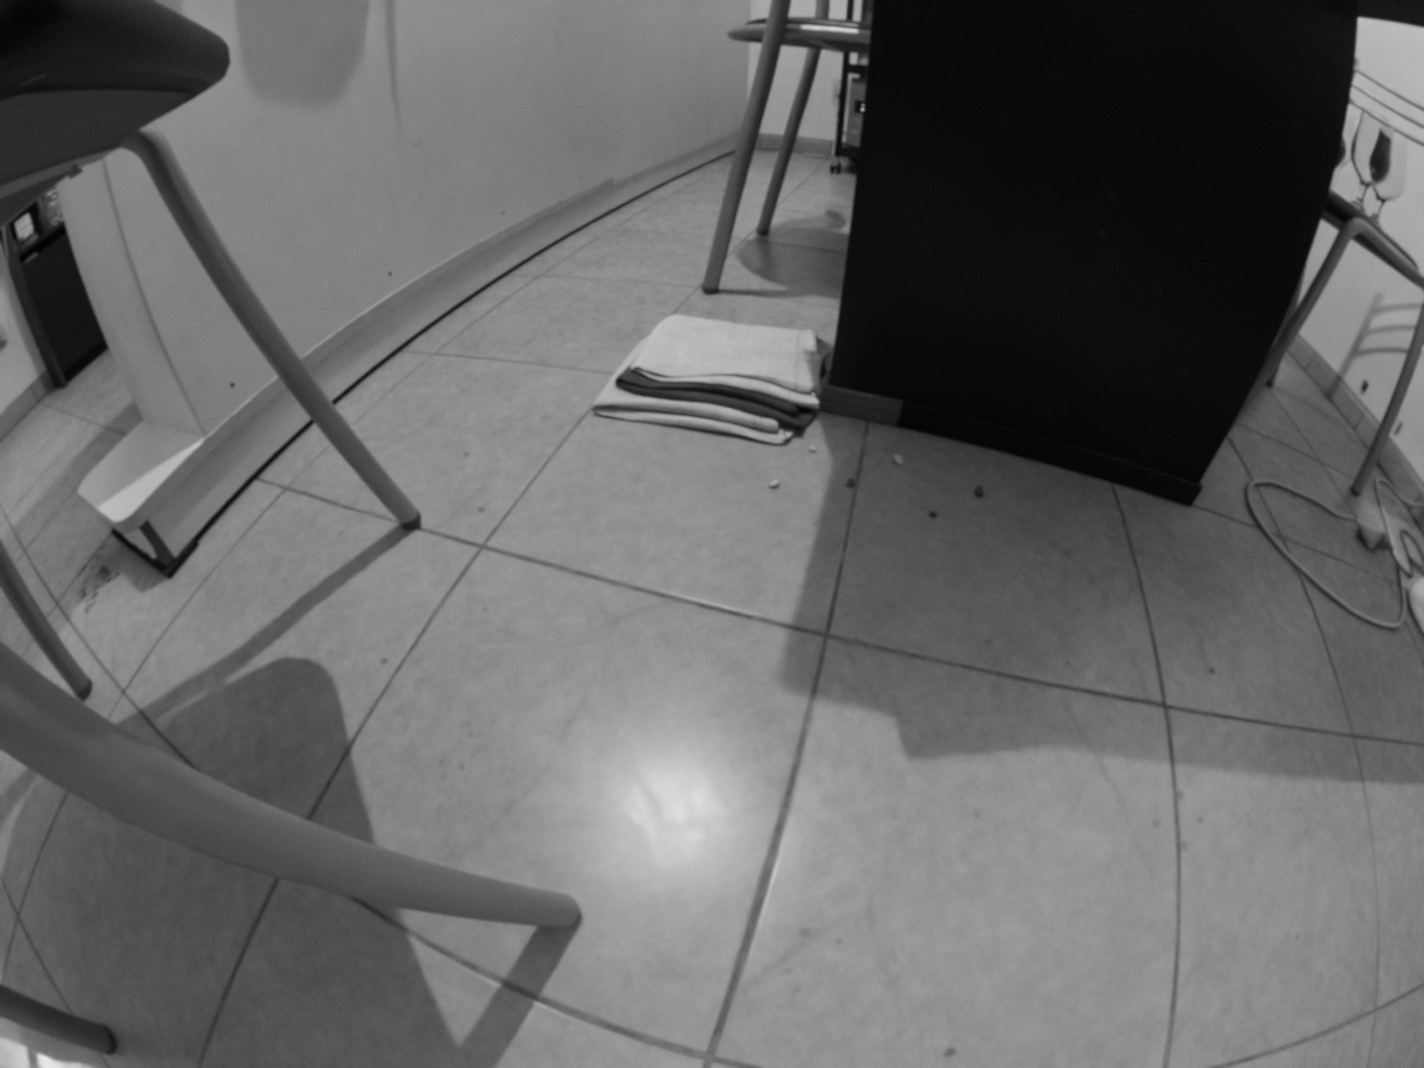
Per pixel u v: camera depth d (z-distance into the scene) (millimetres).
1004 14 299
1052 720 383
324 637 415
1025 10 289
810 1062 230
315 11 351
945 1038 234
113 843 243
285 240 491
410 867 168
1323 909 223
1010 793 345
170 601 424
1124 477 572
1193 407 484
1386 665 380
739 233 1140
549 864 311
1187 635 433
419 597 451
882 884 307
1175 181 341
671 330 709
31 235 569
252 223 435
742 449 595
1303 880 249
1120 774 347
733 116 1885
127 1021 142
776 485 551
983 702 396
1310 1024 156
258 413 539
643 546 498
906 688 406
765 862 319
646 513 526
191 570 455
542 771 355
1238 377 437
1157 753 355
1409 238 498
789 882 310
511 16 664
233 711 355
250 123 366
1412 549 533
